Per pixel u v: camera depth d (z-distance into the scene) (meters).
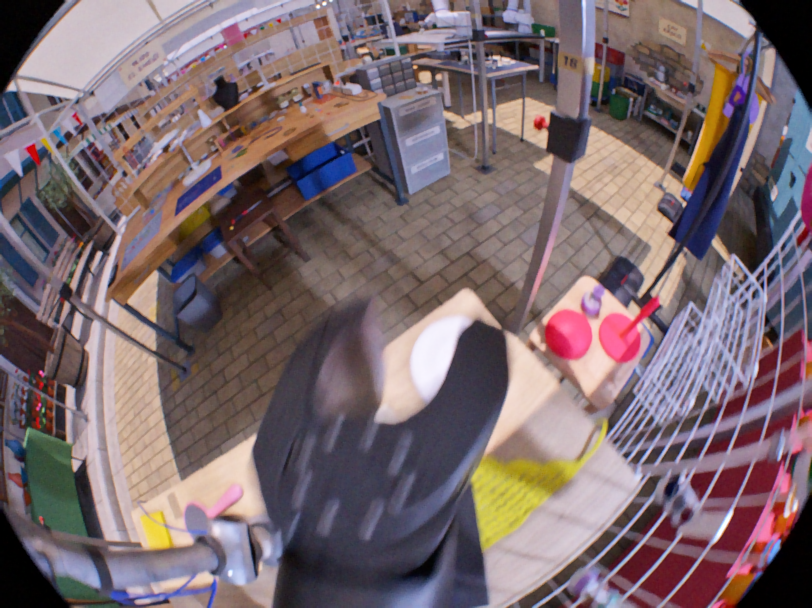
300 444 0.081
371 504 0.065
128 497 0.980
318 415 0.090
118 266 0.971
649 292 1.027
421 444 0.080
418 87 1.417
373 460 0.076
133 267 0.923
